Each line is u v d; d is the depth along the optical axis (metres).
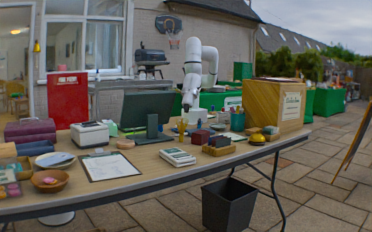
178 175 0.811
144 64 4.601
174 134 1.204
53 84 2.381
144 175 0.779
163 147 1.059
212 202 1.572
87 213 1.767
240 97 3.591
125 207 1.910
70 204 0.617
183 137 1.135
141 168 0.833
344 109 6.910
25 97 5.146
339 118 5.807
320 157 3.028
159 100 1.143
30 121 1.086
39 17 3.130
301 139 1.320
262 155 1.096
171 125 1.448
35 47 3.055
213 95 3.268
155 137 1.144
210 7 6.025
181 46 6.120
